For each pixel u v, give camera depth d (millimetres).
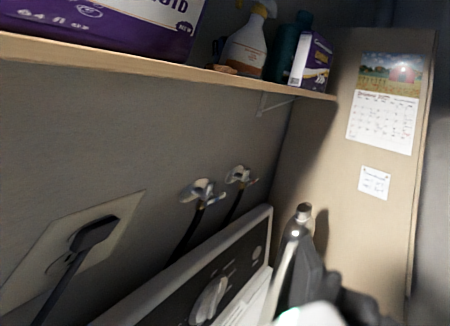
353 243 562
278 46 469
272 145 698
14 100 277
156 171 398
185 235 437
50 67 289
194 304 405
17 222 300
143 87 358
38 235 315
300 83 447
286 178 687
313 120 702
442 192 960
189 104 425
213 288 420
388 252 527
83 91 310
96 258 362
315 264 99
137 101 355
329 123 676
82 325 379
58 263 332
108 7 172
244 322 435
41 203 308
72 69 301
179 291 385
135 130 360
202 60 435
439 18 1163
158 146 392
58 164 308
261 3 380
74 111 308
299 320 68
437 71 1097
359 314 83
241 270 491
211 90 462
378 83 641
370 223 557
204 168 479
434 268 915
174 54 214
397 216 537
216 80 234
